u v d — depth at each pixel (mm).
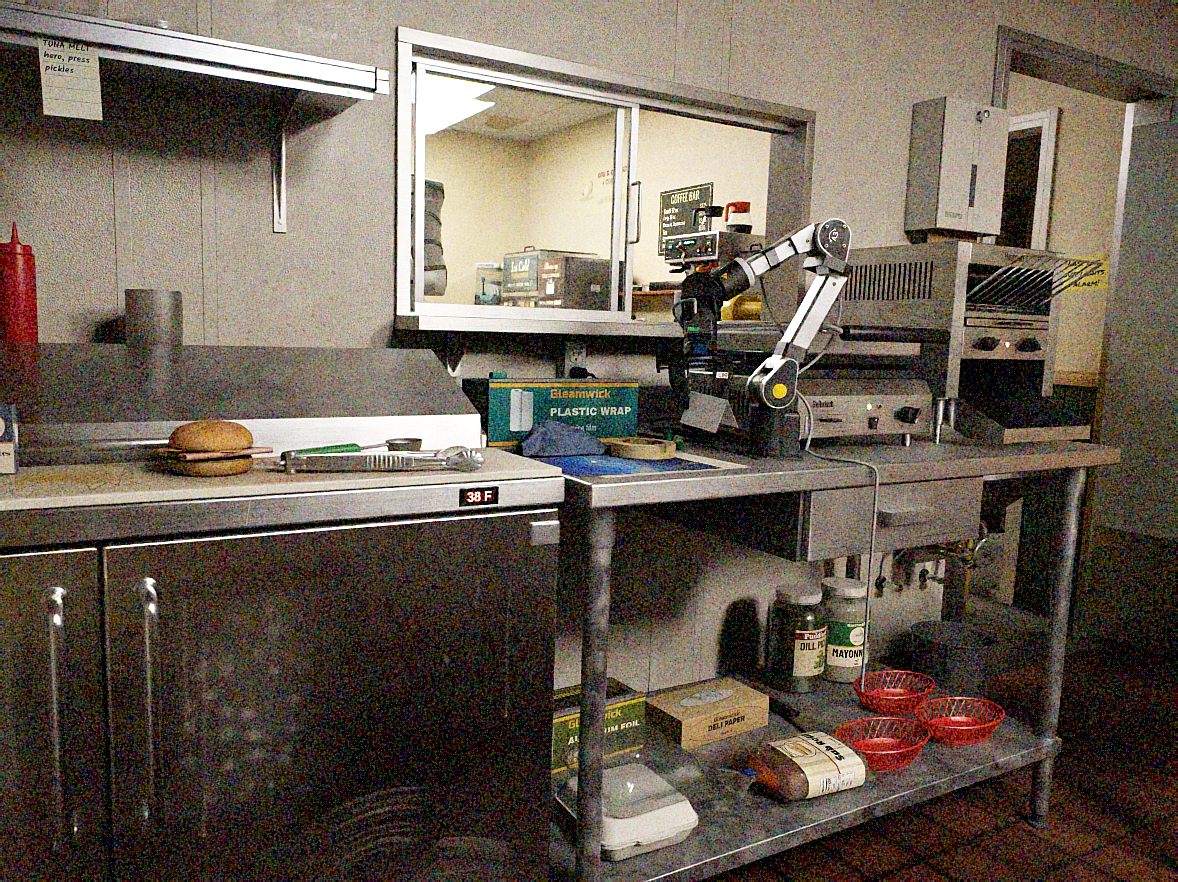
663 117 6008
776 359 1630
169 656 1094
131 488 1067
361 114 1824
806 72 2397
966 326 1927
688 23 2191
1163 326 3247
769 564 2552
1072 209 3656
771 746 1864
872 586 2785
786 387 1599
